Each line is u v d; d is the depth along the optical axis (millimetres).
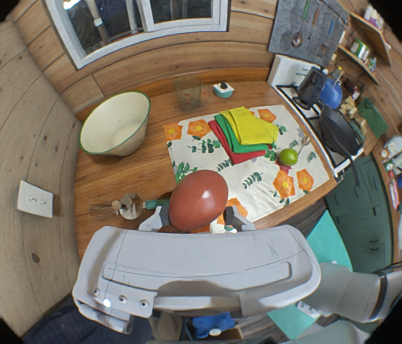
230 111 446
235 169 382
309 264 61
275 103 498
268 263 76
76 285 57
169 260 85
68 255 247
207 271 77
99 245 88
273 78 519
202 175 135
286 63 426
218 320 503
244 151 379
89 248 83
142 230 119
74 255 272
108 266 75
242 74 524
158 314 64
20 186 136
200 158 401
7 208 96
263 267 75
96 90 409
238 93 523
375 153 389
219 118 450
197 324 508
